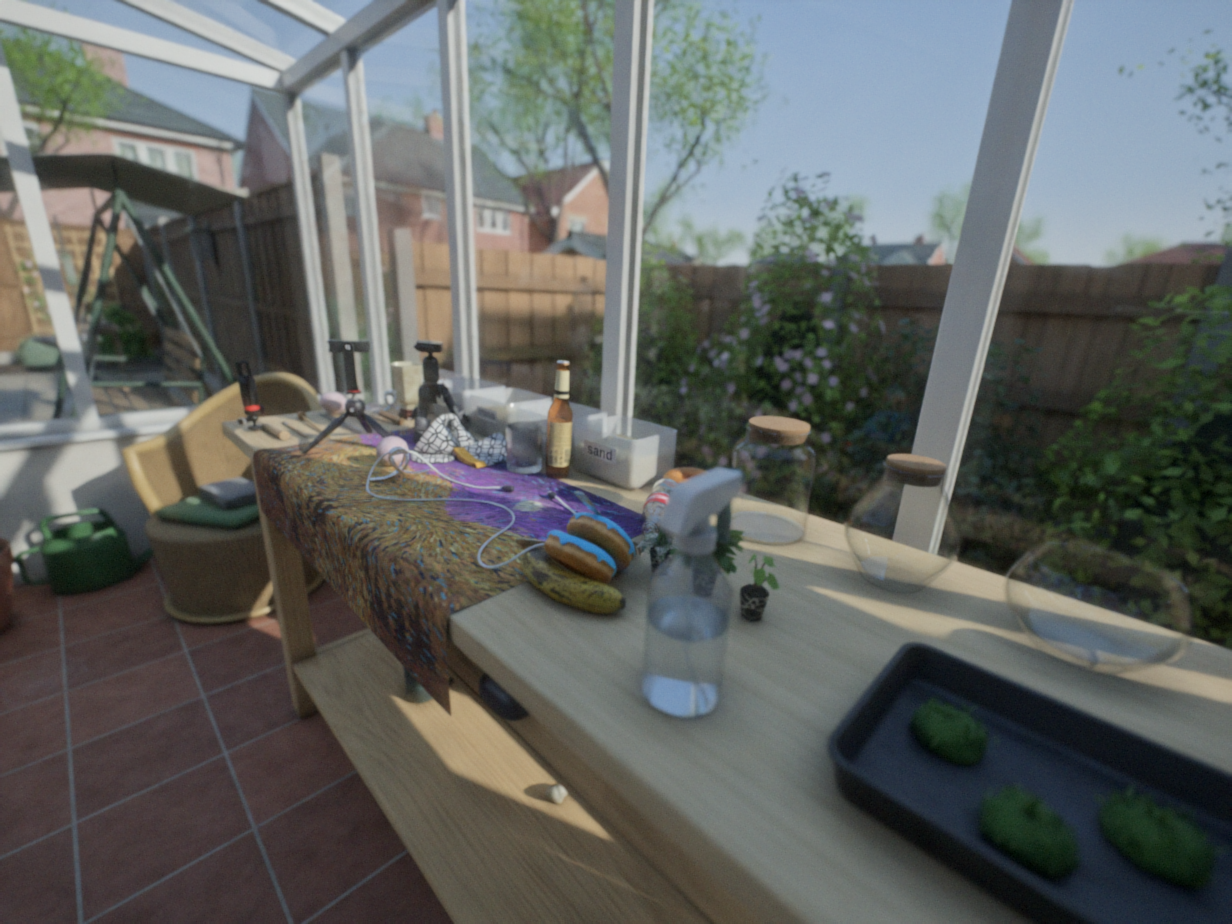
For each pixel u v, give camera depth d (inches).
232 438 51.58
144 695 65.93
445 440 45.12
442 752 50.26
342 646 64.19
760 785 16.36
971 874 13.60
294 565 58.49
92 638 75.69
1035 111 27.76
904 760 17.34
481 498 37.41
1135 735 16.83
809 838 14.81
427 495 37.52
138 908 43.88
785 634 23.78
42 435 86.71
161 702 64.98
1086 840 14.97
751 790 16.18
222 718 63.03
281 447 46.67
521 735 25.10
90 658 71.79
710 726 18.52
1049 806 15.95
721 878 14.73
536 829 43.49
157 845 48.76
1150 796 15.23
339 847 49.28
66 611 81.39
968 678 19.82
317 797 53.94
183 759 57.49
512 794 46.40
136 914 43.46
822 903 13.23
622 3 44.00
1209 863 13.87
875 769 16.96
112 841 48.93
